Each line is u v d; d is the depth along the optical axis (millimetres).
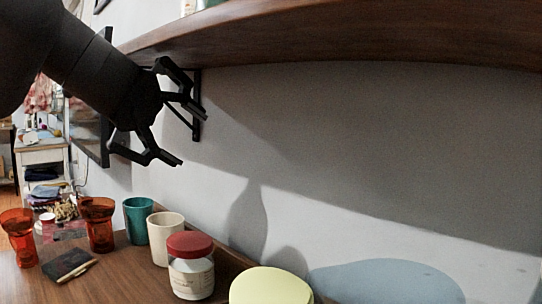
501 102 256
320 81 424
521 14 97
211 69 596
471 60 245
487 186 275
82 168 1625
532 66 193
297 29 225
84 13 1541
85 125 988
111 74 298
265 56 398
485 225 276
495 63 229
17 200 2730
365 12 161
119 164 1048
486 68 264
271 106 492
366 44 259
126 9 946
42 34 176
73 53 263
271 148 500
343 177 411
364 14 165
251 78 519
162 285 508
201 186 654
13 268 422
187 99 394
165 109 744
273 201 507
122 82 309
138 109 345
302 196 464
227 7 212
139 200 703
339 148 412
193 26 245
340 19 184
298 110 455
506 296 247
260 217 533
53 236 826
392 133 357
